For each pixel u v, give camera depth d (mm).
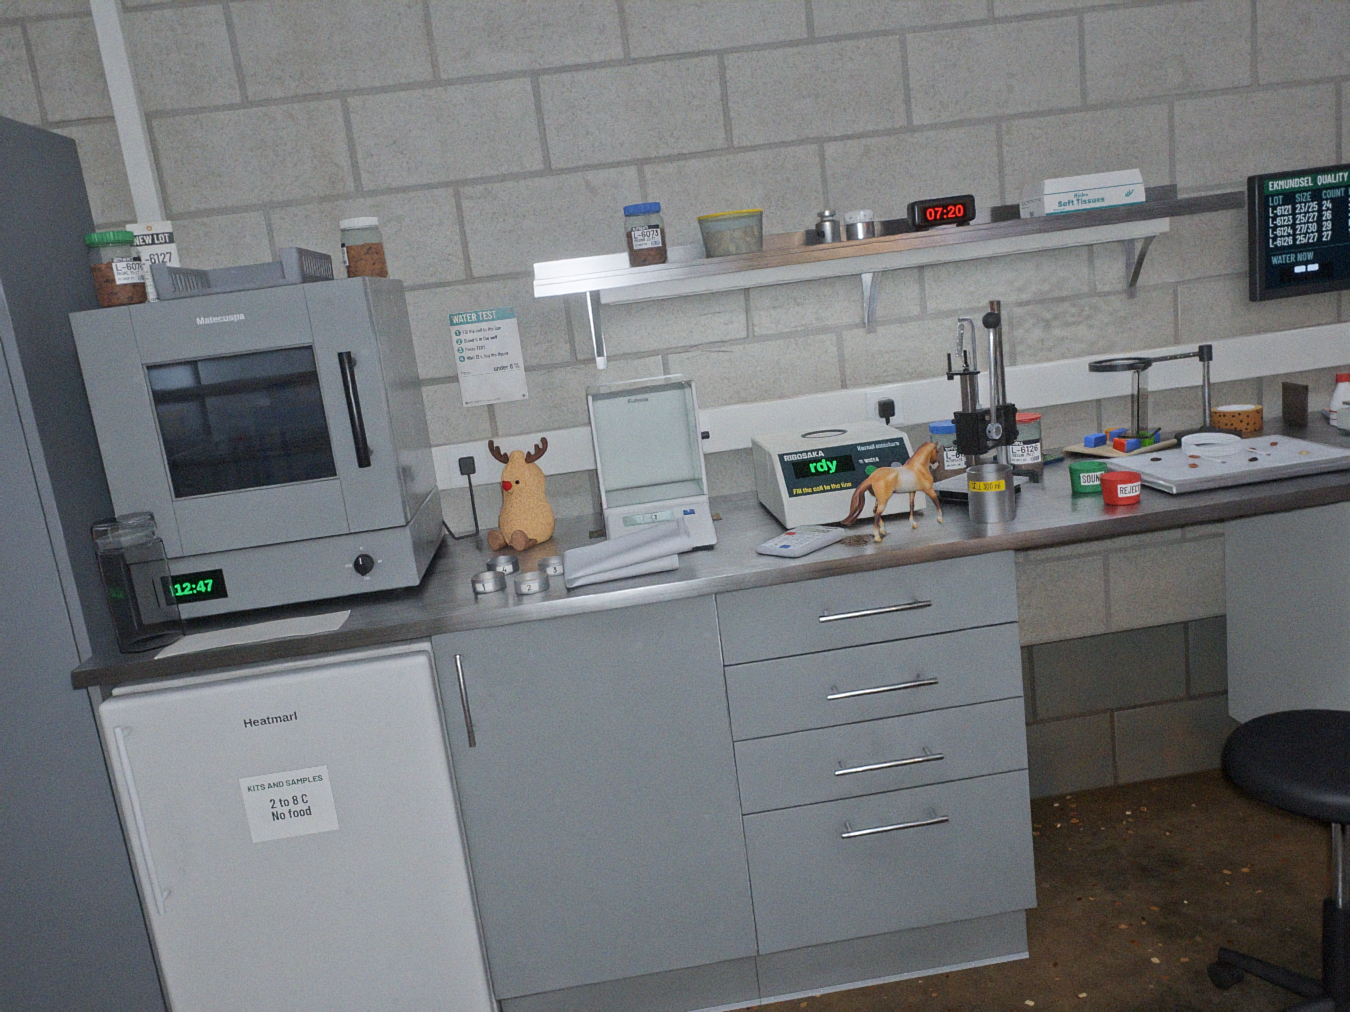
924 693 1979
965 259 2312
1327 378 2646
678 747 1952
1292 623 2471
